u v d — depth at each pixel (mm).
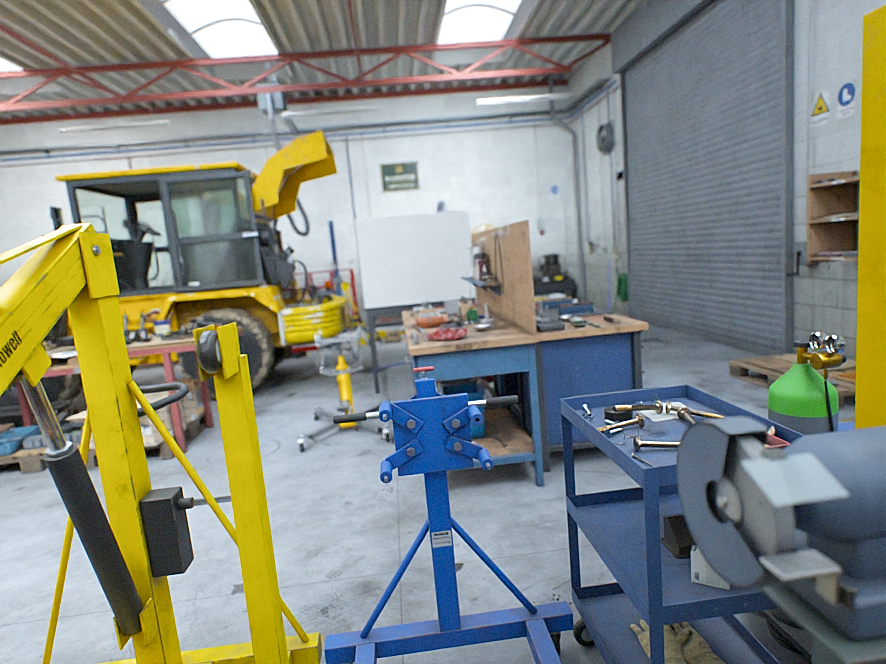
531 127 11065
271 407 5526
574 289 10910
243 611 2269
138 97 8161
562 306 3853
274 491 3454
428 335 3180
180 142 10518
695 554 1418
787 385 1642
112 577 1398
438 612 1753
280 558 2655
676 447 1426
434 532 1713
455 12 8496
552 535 2636
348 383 4508
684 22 6733
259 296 5878
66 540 1603
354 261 11120
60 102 8077
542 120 11018
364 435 4384
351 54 8342
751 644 1647
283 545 2776
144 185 6365
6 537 3155
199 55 8400
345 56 8389
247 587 1309
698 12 6422
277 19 7155
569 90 10978
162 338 4313
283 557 2662
